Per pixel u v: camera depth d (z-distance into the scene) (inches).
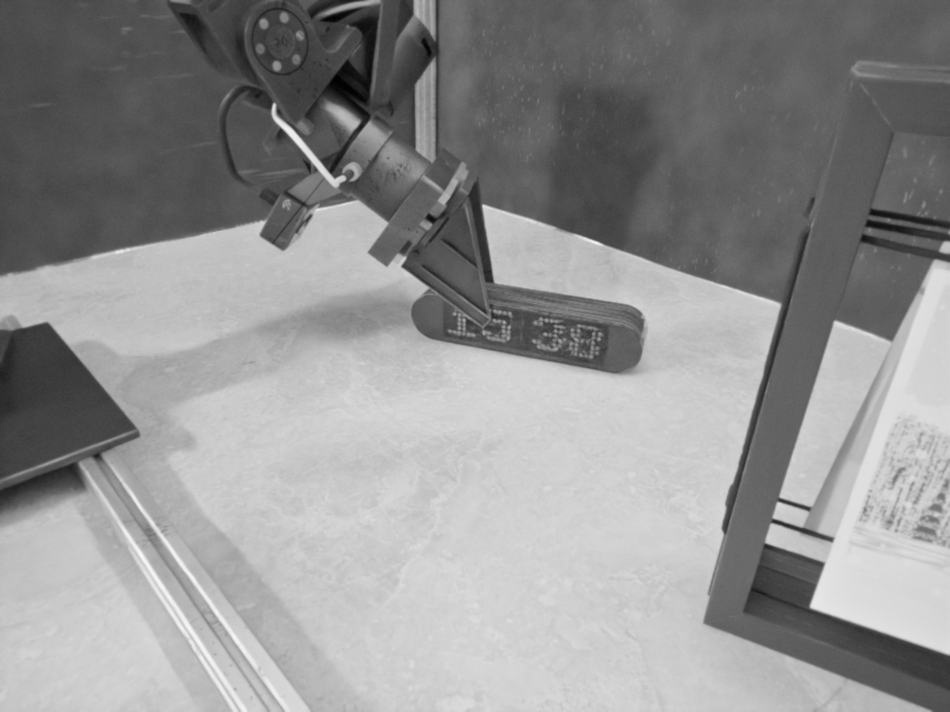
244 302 24.31
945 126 7.86
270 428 17.68
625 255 29.35
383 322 23.18
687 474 16.44
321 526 14.61
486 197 34.95
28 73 24.12
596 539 14.46
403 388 19.53
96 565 13.51
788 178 23.65
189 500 15.22
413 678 11.51
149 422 17.78
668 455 17.08
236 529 14.47
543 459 16.82
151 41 26.23
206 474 16.01
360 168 18.94
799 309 9.46
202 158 29.20
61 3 24.02
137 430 15.75
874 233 22.29
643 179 27.84
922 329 9.15
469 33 32.45
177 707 10.96
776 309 24.87
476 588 13.23
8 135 24.39
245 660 10.98
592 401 19.17
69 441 15.29
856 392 19.93
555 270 27.66
